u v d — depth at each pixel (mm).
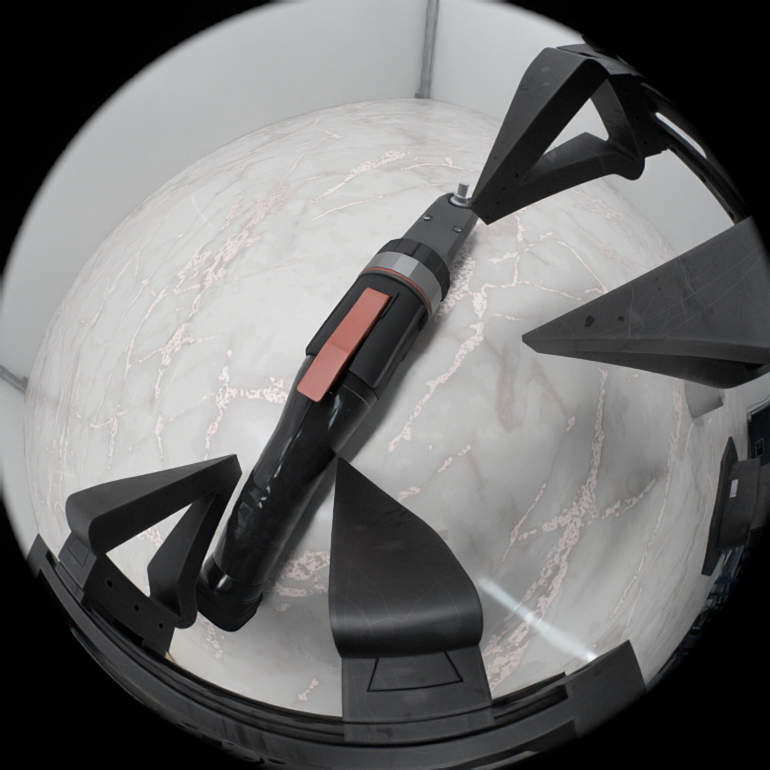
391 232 154
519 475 109
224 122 215
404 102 341
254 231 156
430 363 125
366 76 267
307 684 66
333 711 56
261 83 174
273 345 126
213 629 74
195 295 138
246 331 129
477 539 100
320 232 154
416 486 108
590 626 74
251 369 122
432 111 307
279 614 84
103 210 151
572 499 105
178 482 59
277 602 86
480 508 105
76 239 127
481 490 107
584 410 120
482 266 147
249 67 116
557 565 93
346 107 313
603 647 61
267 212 164
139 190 196
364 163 192
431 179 183
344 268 143
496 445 114
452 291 140
